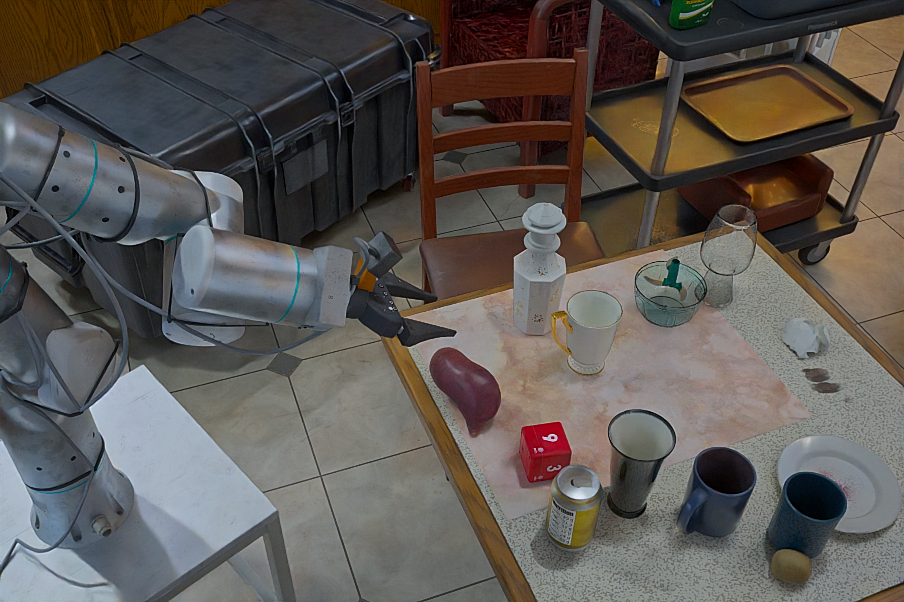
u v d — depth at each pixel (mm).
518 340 1516
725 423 1389
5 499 1482
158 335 2417
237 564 1820
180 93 2388
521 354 1493
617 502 1250
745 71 2689
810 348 1484
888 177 3191
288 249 1091
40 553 1410
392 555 2068
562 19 2727
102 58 2524
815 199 2686
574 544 1197
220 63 2509
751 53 3559
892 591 1184
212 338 1113
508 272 2051
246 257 1040
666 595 1177
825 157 3280
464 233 2936
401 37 2680
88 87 2406
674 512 1271
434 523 2132
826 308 1582
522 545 1230
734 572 1203
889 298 2725
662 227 2713
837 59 3825
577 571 1202
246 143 2319
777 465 1309
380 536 2105
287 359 2516
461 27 3151
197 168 2243
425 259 2103
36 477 1323
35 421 1255
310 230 2750
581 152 2132
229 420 2355
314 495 2186
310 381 2457
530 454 1269
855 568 1209
